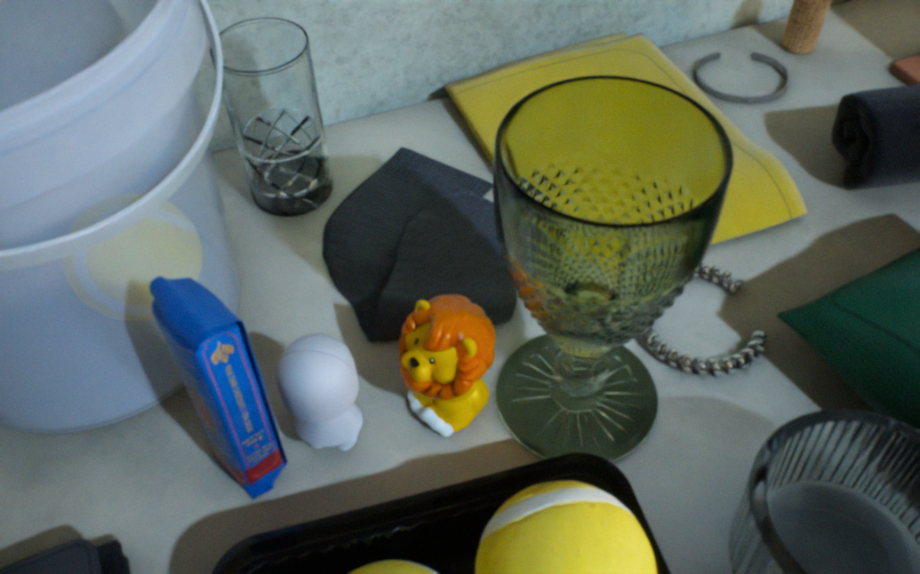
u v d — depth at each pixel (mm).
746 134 550
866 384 382
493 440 404
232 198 521
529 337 444
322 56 546
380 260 480
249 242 496
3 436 412
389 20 544
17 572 343
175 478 395
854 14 640
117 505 386
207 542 373
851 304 385
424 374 372
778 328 444
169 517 382
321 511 382
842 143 510
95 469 399
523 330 448
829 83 584
